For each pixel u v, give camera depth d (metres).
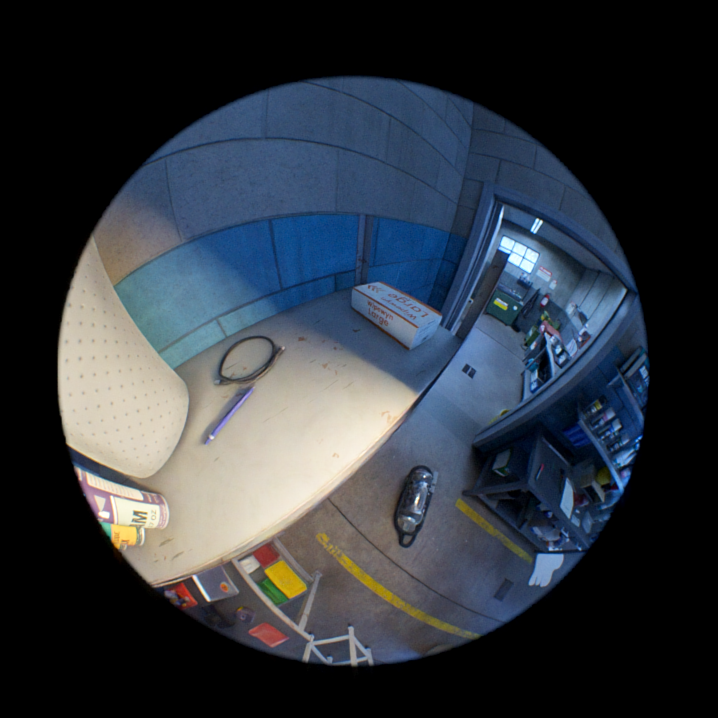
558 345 1.560
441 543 0.965
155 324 0.222
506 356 2.720
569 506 0.368
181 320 0.271
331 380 0.317
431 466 1.477
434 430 1.737
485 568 0.676
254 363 0.334
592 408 0.393
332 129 0.156
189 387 0.278
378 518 1.165
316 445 0.237
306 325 0.427
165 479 0.152
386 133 0.204
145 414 0.138
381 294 0.417
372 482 1.381
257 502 0.173
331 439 0.245
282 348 0.354
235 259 0.289
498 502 0.991
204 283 0.269
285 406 0.275
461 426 1.766
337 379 0.319
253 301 0.395
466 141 0.275
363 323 0.444
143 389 0.140
